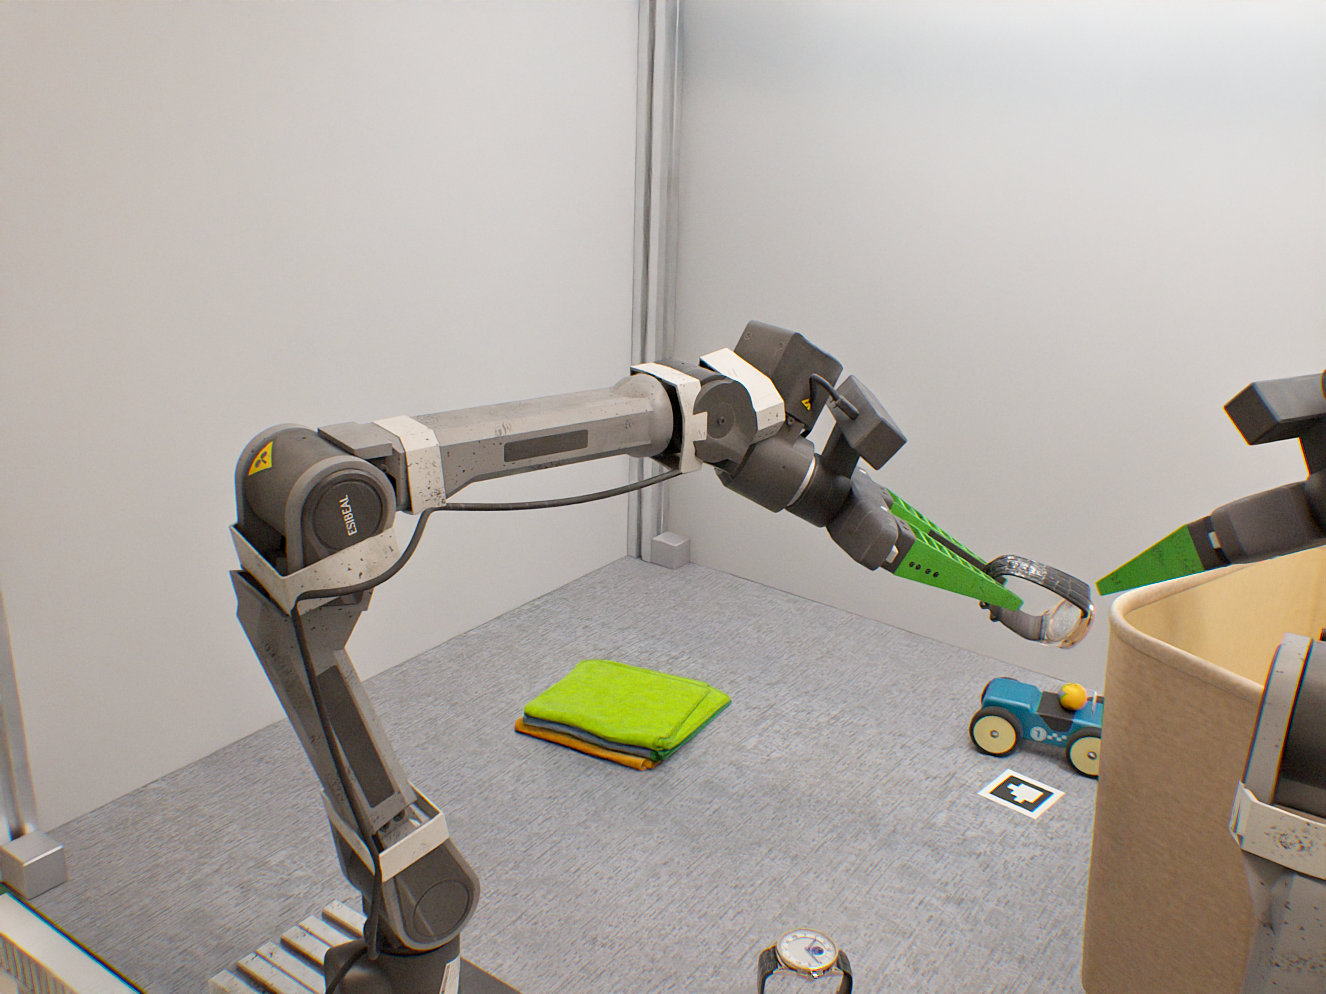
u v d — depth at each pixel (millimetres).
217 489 1262
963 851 1212
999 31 1372
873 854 1204
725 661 1547
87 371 1127
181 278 1179
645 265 1689
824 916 1120
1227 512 793
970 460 1522
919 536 962
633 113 1623
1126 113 1318
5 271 1052
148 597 1229
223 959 1050
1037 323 1431
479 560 1589
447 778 1301
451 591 1562
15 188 1043
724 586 1745
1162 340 1355
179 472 1224
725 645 1585
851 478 968
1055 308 1414
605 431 846
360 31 1271
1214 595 1017
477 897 873
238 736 1354
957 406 1514
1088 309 1393
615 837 1217
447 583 1553
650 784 1301
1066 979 1056
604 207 1621
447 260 1432
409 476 762
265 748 1343
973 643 1583
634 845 1207
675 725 1363
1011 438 1484
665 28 1571
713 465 931
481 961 1056
